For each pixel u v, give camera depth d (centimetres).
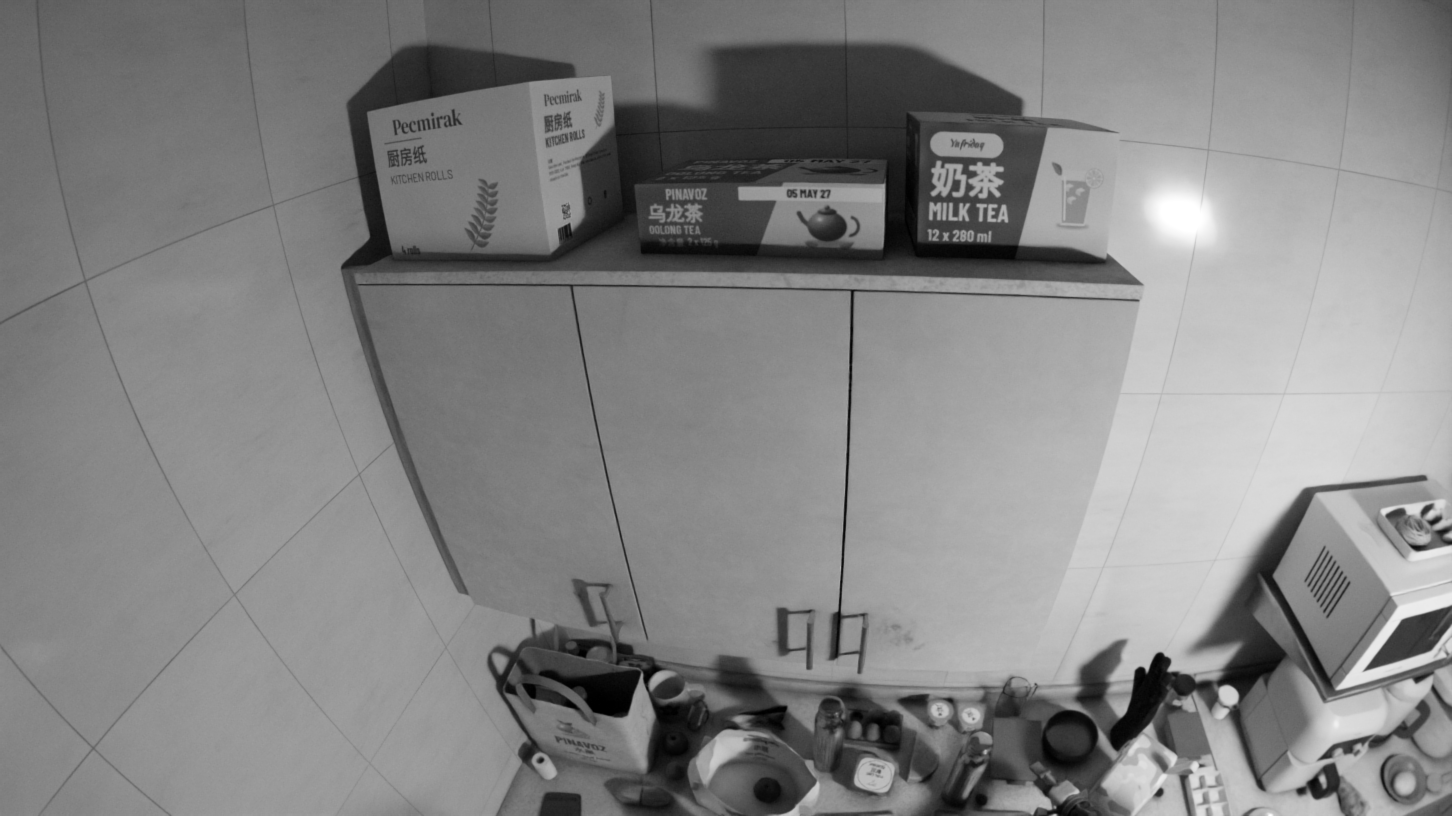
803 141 91.0
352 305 82.0
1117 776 90.0
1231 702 110.0
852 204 67.2
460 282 74.1
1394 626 63.9
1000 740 119.5
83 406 38.4
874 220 67.3
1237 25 69.6
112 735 32.7
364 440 85.3
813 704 141.4
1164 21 72.6
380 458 88.9
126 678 37.4
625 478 82.3
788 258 70.9
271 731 56.8
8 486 28.1
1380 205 73.4
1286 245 81.1
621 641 151.0
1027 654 85.1
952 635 85.3
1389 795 70.6
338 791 65.7
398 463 93.4
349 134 78.8
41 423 33.0
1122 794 87.2
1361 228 76.0
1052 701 132.4
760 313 68.6
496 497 89.6
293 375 70.9
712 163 84.6
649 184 71.6
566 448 82.1
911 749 125.9
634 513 84.9
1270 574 106.1
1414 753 76.5
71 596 33.2
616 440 79.8
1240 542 106.3
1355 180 73.3
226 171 57.2
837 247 69.6
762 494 79.2
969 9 78.5
